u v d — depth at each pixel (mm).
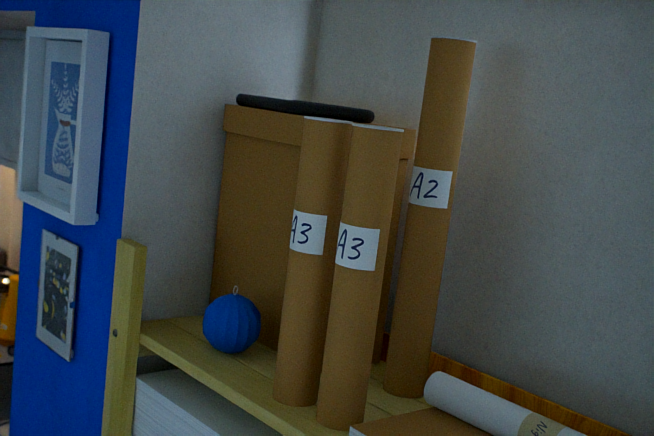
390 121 1189
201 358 1061
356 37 1241
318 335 931
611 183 925
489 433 864
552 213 984
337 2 1273
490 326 1057
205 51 1178
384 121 1198
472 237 1077
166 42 1135
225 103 1219
